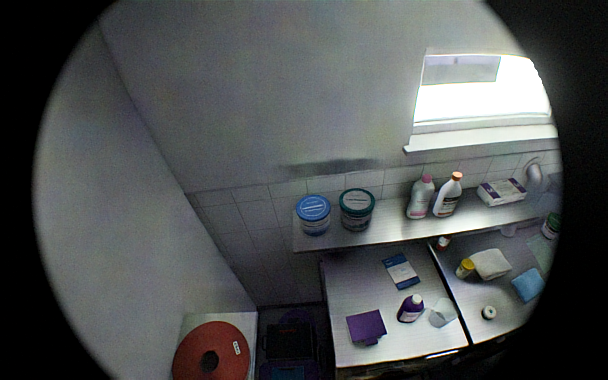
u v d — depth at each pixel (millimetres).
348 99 908
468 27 720
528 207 1073
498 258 1253
